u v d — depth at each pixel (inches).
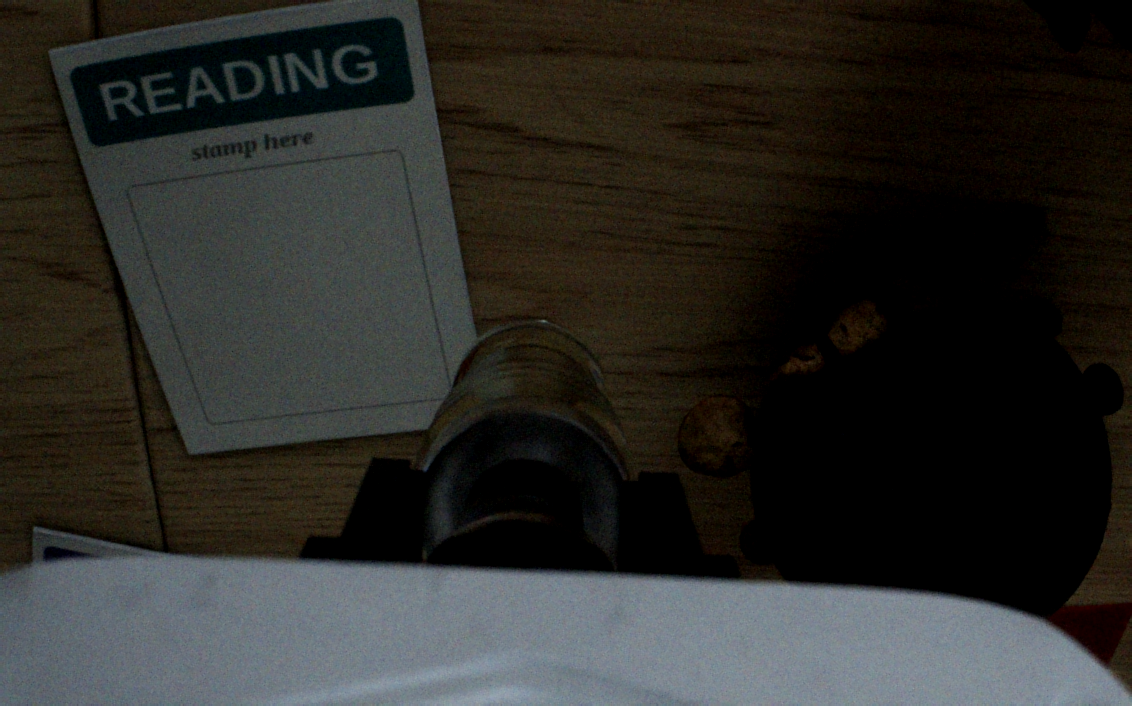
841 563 15.16
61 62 12.78
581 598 4.28
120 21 12.73
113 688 3.31
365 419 17.12
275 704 3.35
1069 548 14.93
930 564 14.48
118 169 13.87
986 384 14.49
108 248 14.72
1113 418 19.36
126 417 16.54
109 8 12.59
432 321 16.18
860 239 16.45
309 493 18.03
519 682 3.63
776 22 14.18
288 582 4.11
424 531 7.90
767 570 20.61
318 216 14.84
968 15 14.44
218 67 13.27
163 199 14.27
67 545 17.70
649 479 7.23
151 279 15.00
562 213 15.52
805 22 14.23
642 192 15.49
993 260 15.54
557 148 14.88
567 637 3.96
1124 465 20.13
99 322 15.41
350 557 5.73
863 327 14.81
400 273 15.60
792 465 14.85
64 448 16.71
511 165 14.94
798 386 15.26
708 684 3.78
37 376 15.79
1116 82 15.32
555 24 13.79
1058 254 17.06
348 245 15.19
